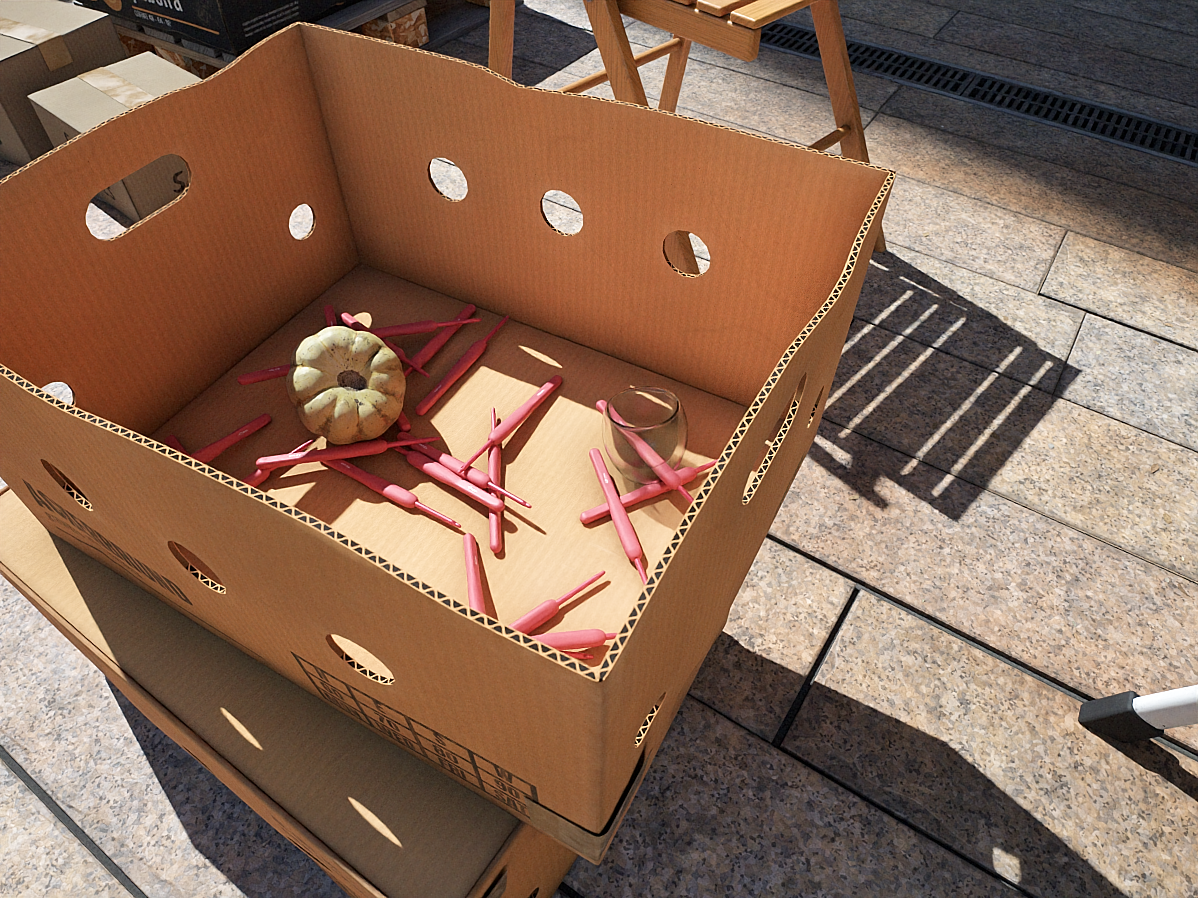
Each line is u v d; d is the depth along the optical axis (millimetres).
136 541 464
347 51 645
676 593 344
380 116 676
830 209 532
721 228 587
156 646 554
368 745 510
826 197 528
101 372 611
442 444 664
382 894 452
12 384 380
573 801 391
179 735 539
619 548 597
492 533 595
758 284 604
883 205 487
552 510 620
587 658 537
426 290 798
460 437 669
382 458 653
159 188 1306
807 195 532
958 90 1679
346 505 622
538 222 677
